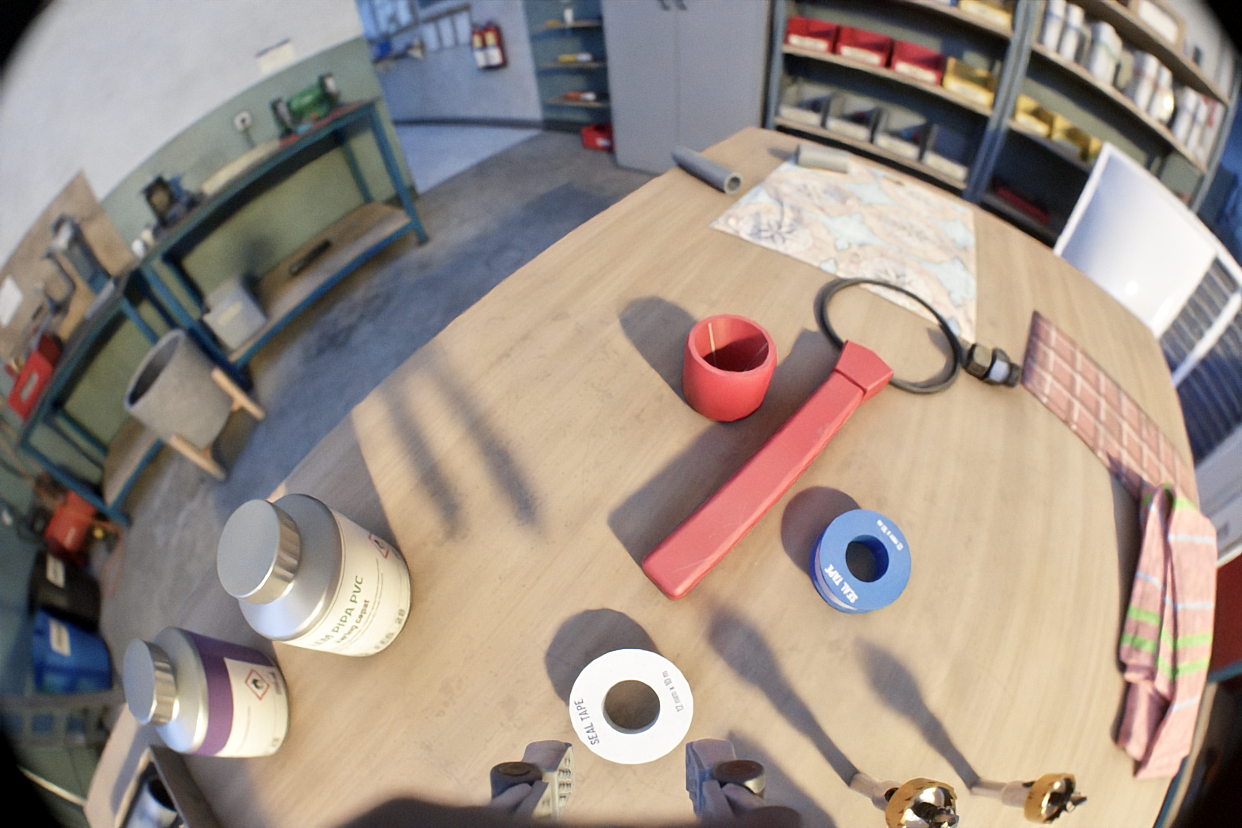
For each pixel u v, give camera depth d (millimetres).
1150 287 485
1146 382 226
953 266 334
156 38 487
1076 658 120
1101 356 254
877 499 208
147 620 773
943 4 722
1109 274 617
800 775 129
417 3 2401
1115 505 168
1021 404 233
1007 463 208
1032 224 1073
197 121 969
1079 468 193
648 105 1888
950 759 114
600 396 265
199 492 1139
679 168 468
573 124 2775
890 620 168
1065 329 279
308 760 129
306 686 157
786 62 1558
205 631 166
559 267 351
